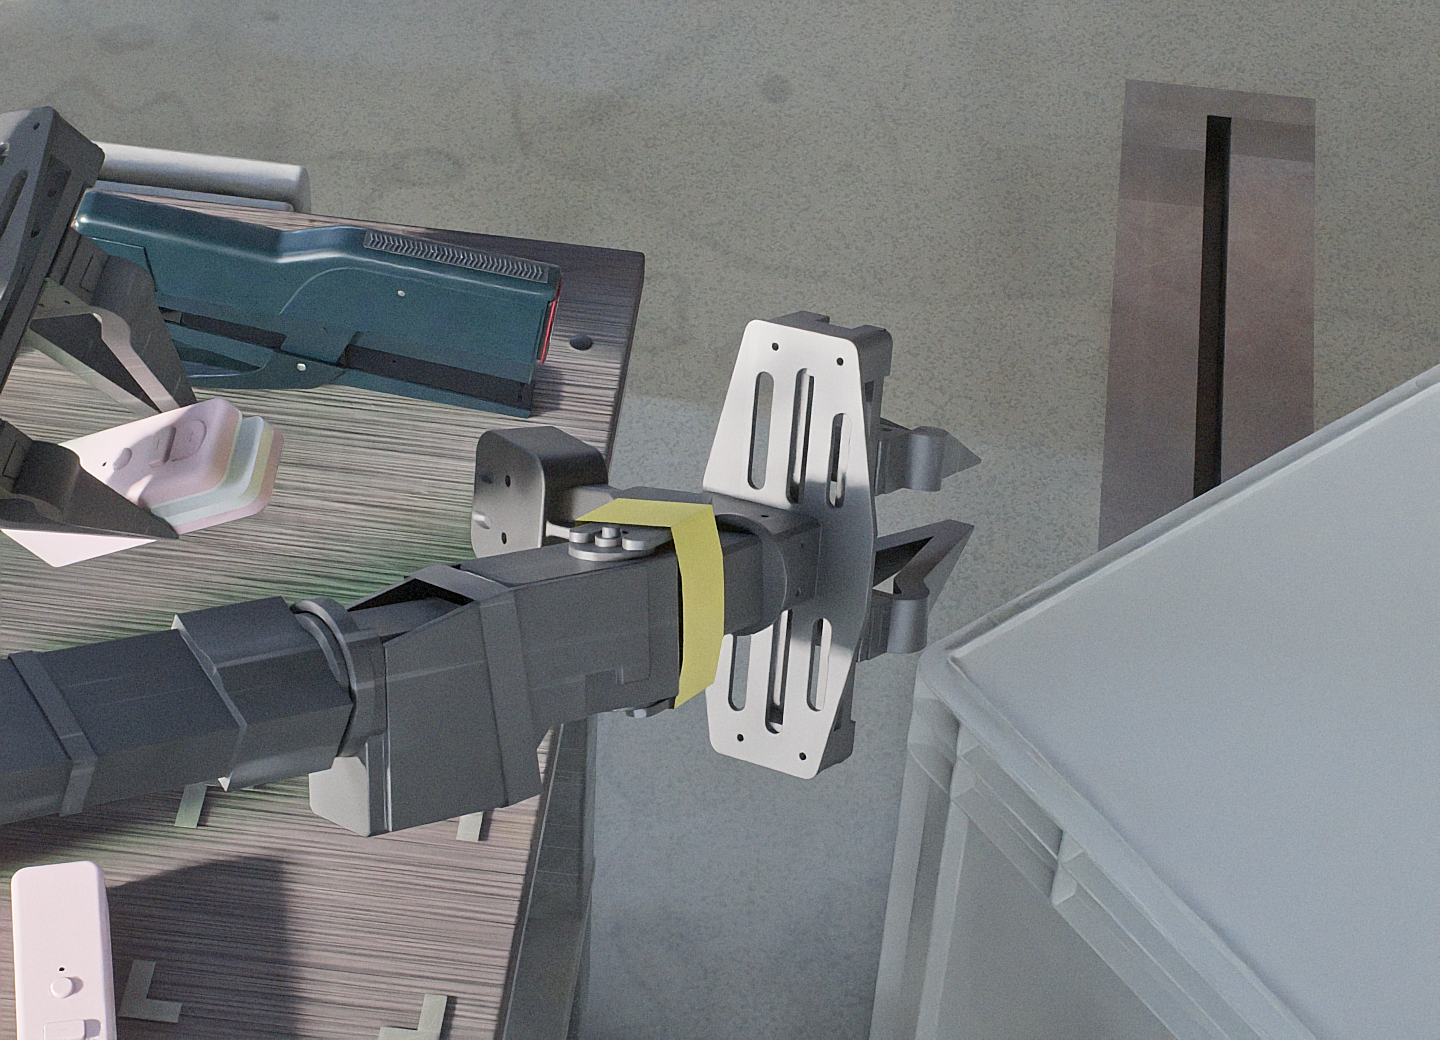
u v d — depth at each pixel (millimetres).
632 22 2587
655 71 2552
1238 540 1707
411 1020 1236
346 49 2550
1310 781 1610
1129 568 1691
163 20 2561
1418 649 1666
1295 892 1567
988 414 2338
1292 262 2451
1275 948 1547
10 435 1074
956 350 2377
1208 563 1696
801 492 1146
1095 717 1628
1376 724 1634
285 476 1405
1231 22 2621
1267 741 1624
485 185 2462
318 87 2521
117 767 933
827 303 2401
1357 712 1638
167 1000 1237
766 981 2026
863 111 2535
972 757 1643
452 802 1001
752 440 1134
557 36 2572
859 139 2514
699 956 2035
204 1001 1238
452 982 1248
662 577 1037
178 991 1240
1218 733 1626
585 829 1732
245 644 969
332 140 2485
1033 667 1647
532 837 1292
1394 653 1664
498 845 1289
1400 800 1605
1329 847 1585
